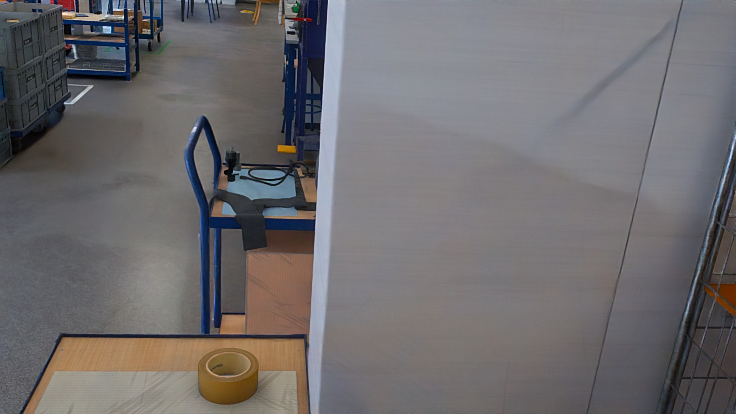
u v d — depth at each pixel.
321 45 4.436
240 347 1.470
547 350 1.752
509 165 1.554
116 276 3.432
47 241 3.726
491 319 1.698
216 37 10.428
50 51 5.480
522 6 1.428
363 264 1.602
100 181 4.601
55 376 1.323
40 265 3.474
